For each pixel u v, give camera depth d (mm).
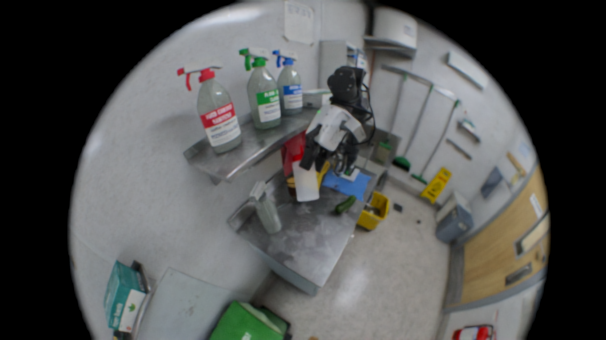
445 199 1594
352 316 1215
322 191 749
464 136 775
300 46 268
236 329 637
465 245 1177
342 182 785
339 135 307
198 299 556
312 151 295
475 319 559
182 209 353
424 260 1456
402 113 1142
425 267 1412
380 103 1196
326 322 1196
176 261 391
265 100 255
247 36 116
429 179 1581
